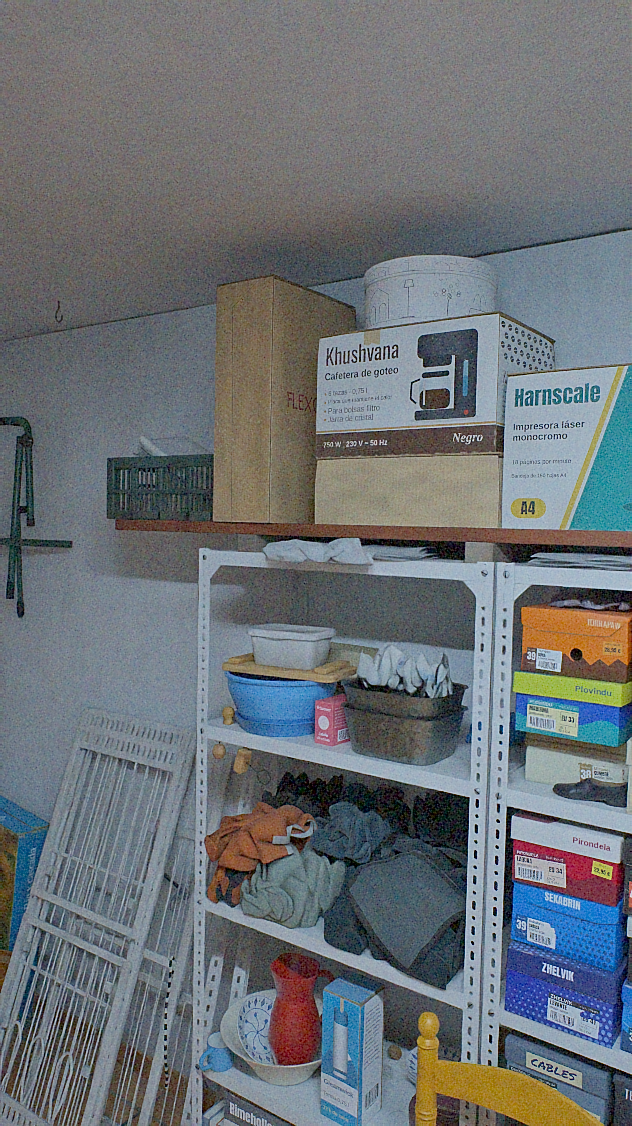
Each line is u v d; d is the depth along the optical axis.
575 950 1.511
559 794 1.519
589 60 1.152
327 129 1.371
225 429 1.952
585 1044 1.489
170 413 2.597
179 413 2.575
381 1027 1.873
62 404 2.895
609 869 1.461
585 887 1.486
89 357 2.806
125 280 2.269
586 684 1.466
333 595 2.266
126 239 1.934
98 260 2.097
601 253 1.827
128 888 2.782
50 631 2.975
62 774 2.963
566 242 1.870
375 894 1.776
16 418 2.985
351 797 2.031
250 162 1.503
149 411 2.650
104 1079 2.306
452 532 1.639
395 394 1.707
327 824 2.036
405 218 1.768
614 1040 1.474
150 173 1.559
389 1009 2.207
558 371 1.520
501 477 1.593
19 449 2.935
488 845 1.582
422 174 1.542
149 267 2.147
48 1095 2.660
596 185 1.577
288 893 1.885
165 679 2.649
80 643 2.882
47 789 3.015
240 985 2.319
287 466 1.931
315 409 2.011
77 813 2.922
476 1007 1.607
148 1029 2.749
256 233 1.877
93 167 1.537
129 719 2.679
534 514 1.547
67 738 2.940
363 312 2.182
